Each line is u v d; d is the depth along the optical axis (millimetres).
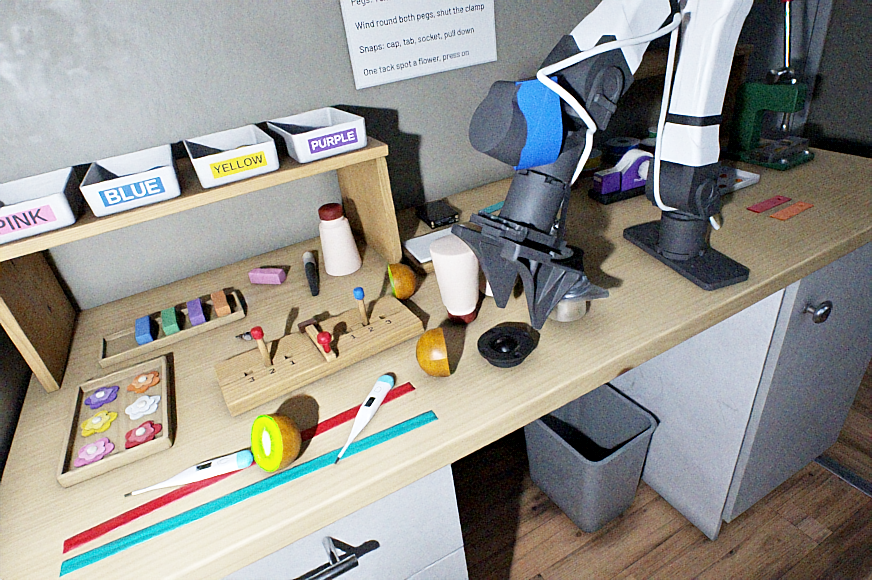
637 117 1250
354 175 850
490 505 1321
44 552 444
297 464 500
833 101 2031
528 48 1034
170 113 789
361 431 528
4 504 497
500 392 552
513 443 1489
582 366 571
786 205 851
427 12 905
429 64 946
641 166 929
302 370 594
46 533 461
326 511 461
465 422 521
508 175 1141
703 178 651
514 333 608
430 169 1044
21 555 444
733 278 665
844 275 852
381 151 724
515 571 1162
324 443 519
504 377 572
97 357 711
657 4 503
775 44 2152
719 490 1087
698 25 584
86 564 429
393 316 669
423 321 688
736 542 1150
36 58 686
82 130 745
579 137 507
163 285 885
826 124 2082
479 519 1290
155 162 732
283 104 862
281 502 463
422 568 624
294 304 771
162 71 762
